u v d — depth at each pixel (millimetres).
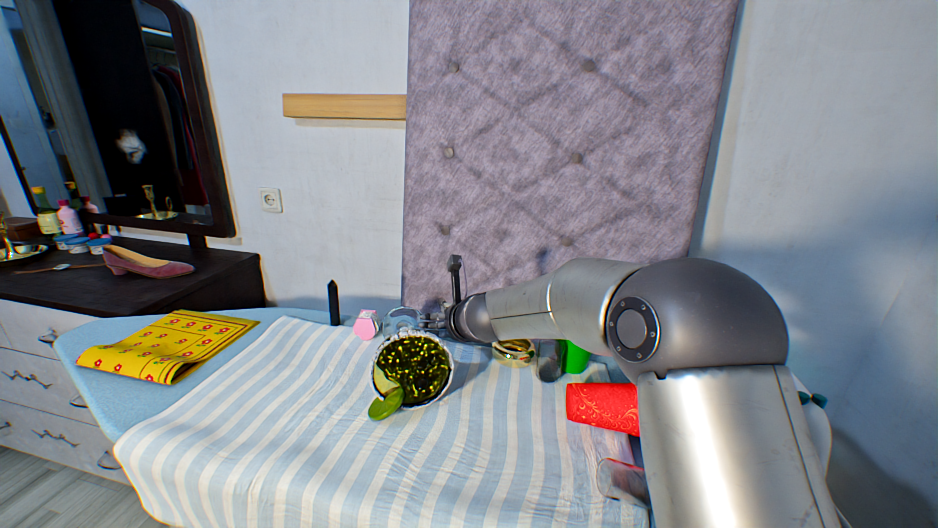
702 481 172
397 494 421
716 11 737
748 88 841
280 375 607
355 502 411
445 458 468
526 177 888
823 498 162
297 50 1063
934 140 795
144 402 547
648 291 208
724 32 743
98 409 535
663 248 847
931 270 838
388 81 1031
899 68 769
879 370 933
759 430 169
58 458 1318
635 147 821
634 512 407
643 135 812
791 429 170
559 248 913
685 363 188
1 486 1330
